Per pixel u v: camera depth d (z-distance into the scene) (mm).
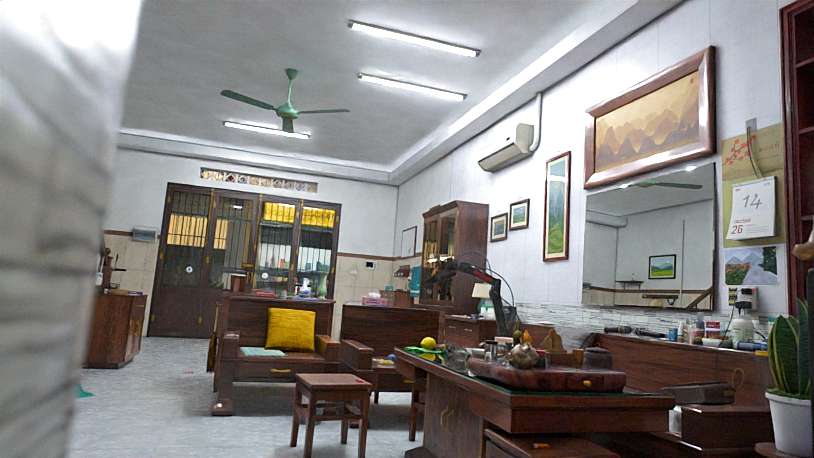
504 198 5266
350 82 5423
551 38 4253
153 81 5780
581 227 3994
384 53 4724
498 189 5417
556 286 4226
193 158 8169
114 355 4797
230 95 4803
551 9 3842
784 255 2465
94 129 205
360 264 8819
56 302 184
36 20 144
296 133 7269
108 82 216
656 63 3416
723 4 2958
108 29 208
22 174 146
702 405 2242
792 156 2464
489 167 5426
